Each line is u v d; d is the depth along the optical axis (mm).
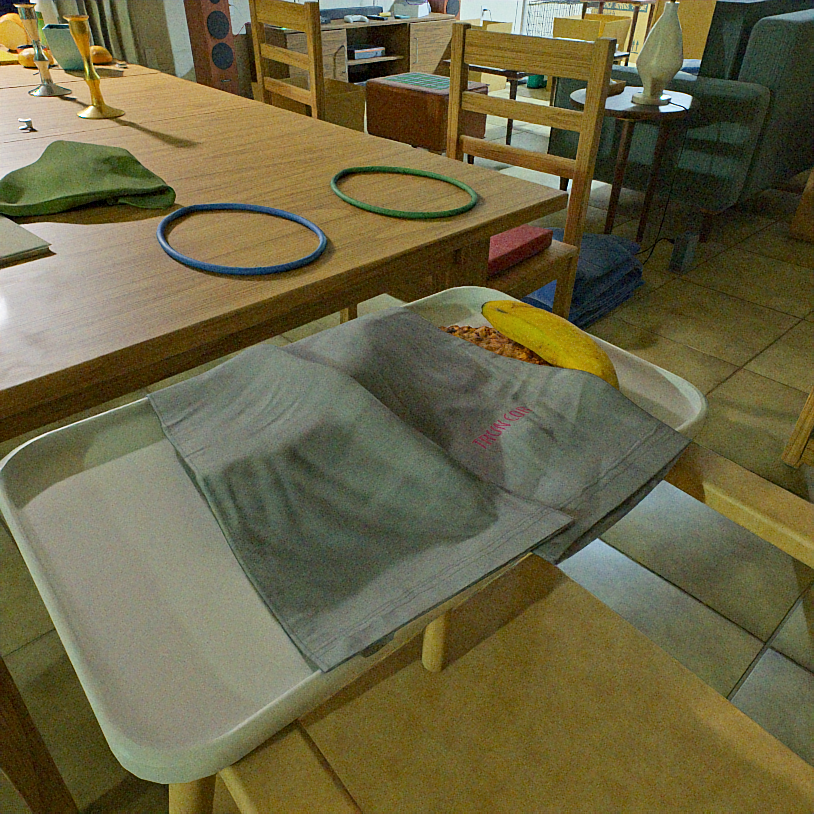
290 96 2180
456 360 552
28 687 1132
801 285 2474
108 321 614
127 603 366
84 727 1077
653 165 2630
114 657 339
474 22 5432
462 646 562
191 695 323
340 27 4566
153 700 321
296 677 331
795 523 435
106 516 420
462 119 1652
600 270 2180
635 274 2363
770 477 1594
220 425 472
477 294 671
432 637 517
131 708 318
